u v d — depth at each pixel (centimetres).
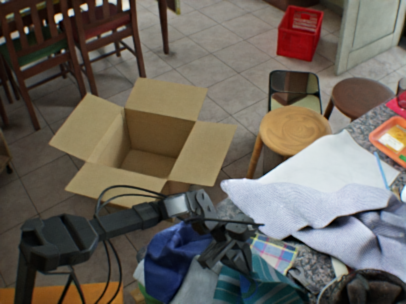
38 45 256.5
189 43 355.6
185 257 109.9
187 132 248.1
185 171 214.3
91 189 206.1
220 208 127.1
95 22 271.9
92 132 234.1
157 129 253.7
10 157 255.5
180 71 328.7
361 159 138.1
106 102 249.6
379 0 298.8
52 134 285.6
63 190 252.2
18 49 273.0
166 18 323.1
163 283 110.0
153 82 256.7
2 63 319.7
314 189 123.2
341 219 115.2
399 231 110.7
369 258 105.8
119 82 322.0
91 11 265.2
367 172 134.3
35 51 257.8
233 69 328.7
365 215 112.2
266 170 250.1
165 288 109.2
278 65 331.3
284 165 136.5
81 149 225.6
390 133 145.4
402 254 103.9
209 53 344.5
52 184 255.6
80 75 287.7
